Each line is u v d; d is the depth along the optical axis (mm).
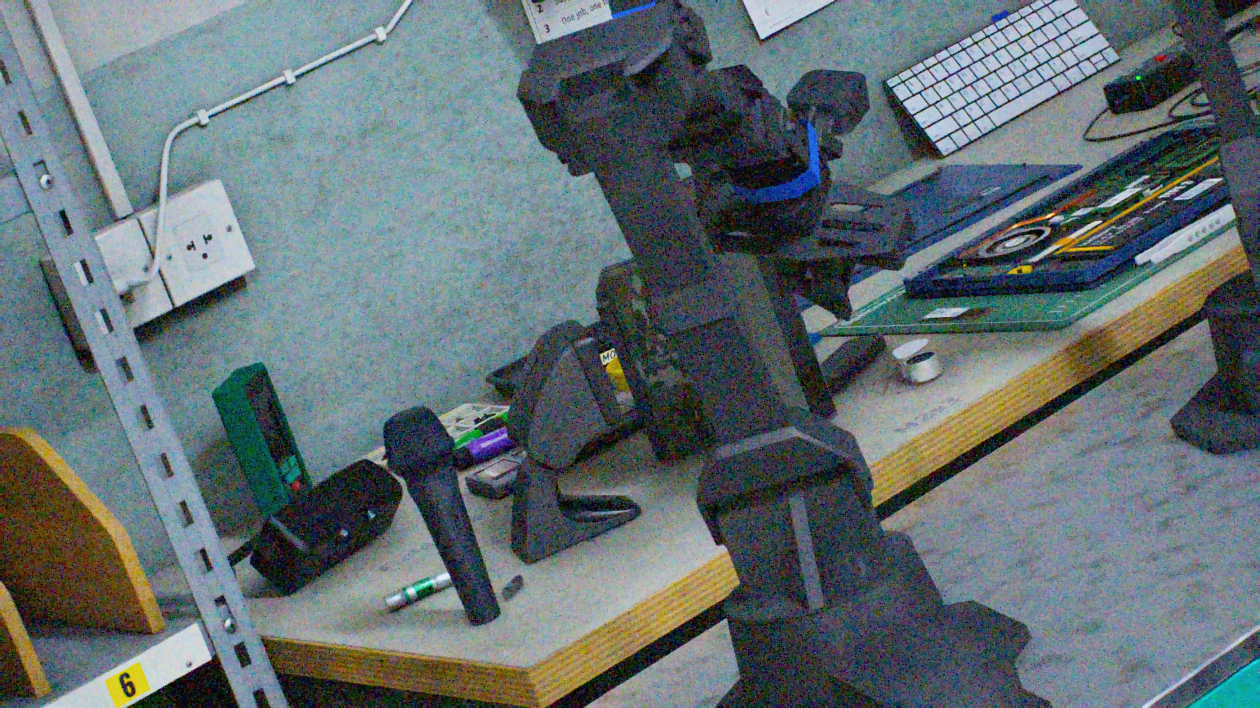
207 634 2619
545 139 2092
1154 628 2164
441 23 3221
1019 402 2674
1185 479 2405
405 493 2995
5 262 2981
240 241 3071
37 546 2717
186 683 2984
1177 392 2594
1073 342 2710
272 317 3122
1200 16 2402
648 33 2070
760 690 2204
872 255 2446
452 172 3226
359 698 2743
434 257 3215
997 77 3543
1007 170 3314
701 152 2334
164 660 2594
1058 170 3241
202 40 3086
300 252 3138
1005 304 2872
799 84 2507
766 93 2356
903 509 2564
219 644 2621
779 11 3426
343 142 3163
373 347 3179
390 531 2897
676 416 2789
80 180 3020
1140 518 2363
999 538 2427
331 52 3157
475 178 3240
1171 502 2371
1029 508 2464
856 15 3486
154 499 2592
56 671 2618
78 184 3019
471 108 3238
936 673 2064
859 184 3486
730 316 2125
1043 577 2321
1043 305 2829
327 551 2823
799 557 2201
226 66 3099
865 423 2701
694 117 2265
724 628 2454
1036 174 3257
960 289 2944
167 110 3066
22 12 2992
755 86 2344
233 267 3067
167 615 2655
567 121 2061
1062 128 3415
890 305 3001
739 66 2589
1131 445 2516
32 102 2541
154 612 2617
